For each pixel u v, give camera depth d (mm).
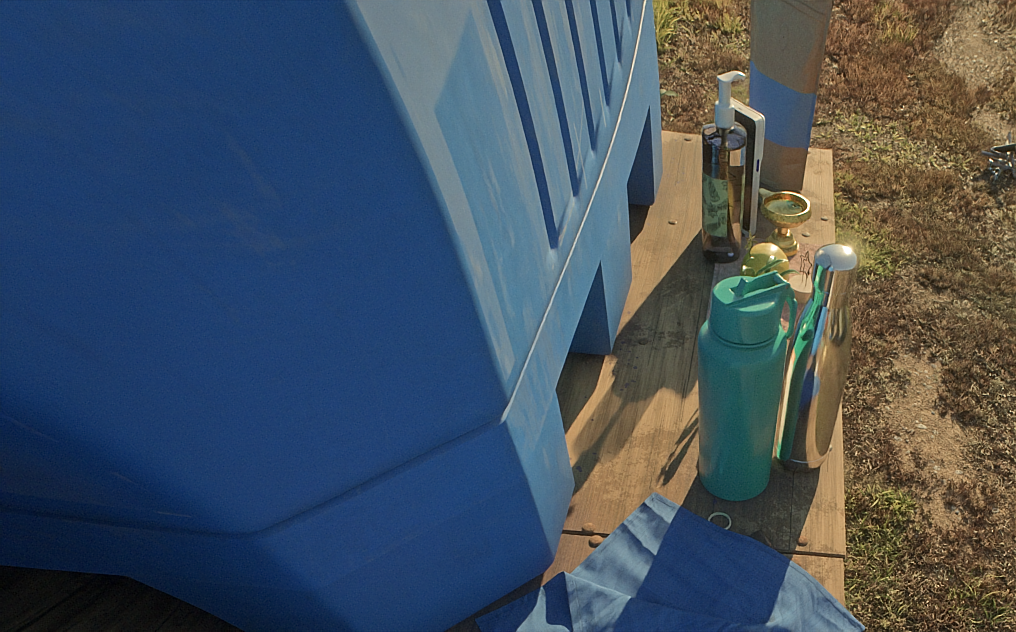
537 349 520
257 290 305
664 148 1166
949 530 1460
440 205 330
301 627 508
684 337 868
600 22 630
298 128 285
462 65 360
